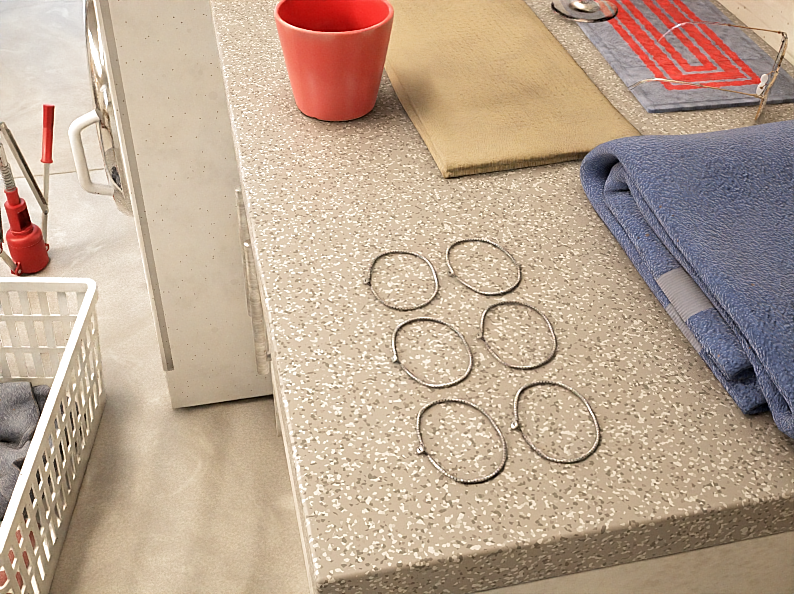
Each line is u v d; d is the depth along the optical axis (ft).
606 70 3.261
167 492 5.550
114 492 5.542
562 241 2.502
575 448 1.956
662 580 1.971
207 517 5.420
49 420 4.799
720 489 1.880
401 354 2.161
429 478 1.889
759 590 2.098
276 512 5.457
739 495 1.869
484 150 2.774
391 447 1.949
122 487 5.571
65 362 5.103
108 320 6.692
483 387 2.086
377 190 2.669
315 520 1.806
